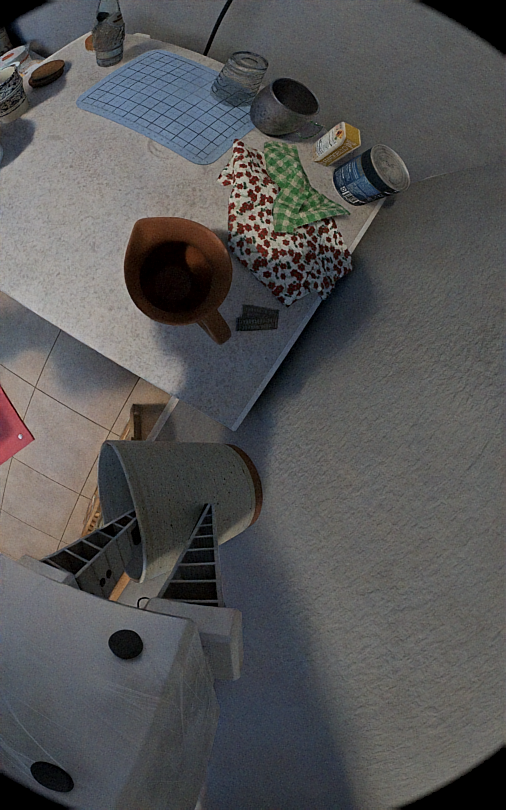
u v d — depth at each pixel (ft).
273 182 1.111
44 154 0.760
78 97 0.654
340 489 0.853
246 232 1.150
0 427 2.975
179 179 1.028
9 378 2.890
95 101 0.701
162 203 1.051
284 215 1.118
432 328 0.802
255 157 1.052
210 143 0.982
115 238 1.048
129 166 0.937
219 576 0.252
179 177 1.024
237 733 0.453
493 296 0.590
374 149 0.855
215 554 0.295
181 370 1.325
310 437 1.115
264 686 0.566
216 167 1.048
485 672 0.165
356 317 1.229
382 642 0.434
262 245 1.184
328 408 1.109
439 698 0.201
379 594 0.535
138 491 0.384
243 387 1.439
